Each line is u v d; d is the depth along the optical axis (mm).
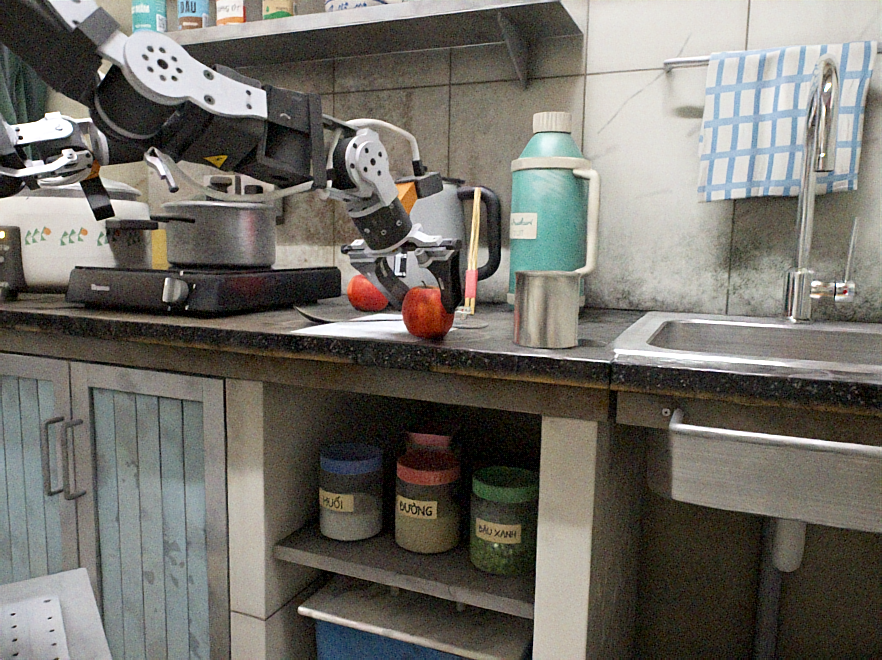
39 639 743
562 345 758
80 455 1044
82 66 529
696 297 1153
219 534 952
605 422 778
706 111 1071
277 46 1287
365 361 795
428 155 1313
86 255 1153
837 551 1121
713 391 650
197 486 967
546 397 746
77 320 972
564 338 758
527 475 898
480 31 1170
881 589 1102
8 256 1118
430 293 799
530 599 811
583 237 1110
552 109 1212
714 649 1216
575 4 1177
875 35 1015
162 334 912
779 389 627
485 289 1298
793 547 886
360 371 834
